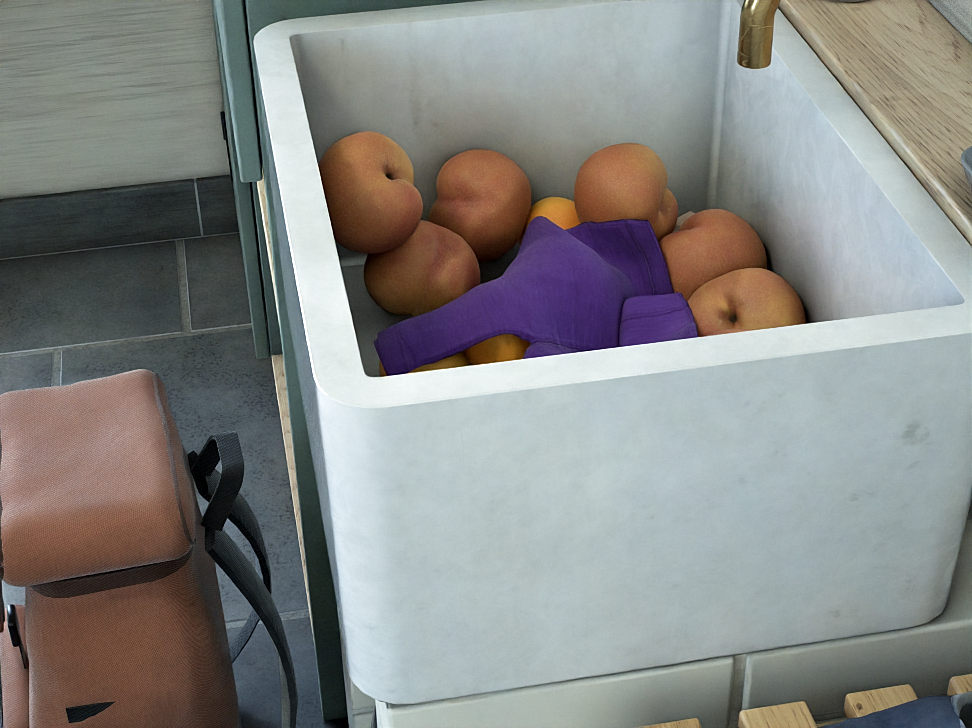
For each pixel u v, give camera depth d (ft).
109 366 7.799
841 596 3.527
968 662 3.731
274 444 7.301
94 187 8.491
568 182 4.701
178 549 4.682
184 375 7.729
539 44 4.452
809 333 3.172
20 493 4.694
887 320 3.202
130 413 4.999
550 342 4.012
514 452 3.133
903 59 4.040
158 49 8.138
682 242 4.292
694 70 4.579
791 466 3.284
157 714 4.921
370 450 3.074
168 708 4.919
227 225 8.701
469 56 4.435
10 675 5.237
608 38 4.479
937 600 3.606
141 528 4.633
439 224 4.446
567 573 3.340
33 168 8.370
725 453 3.232
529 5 4.418
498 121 4.556
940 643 3.677
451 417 3.058
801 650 3.610
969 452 3.366
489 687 3.490
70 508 4.628
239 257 8.550
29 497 4.684
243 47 4.503
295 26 4.341
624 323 4.139
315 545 5.529
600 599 3.400
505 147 4.604
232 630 6.381
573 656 3.482
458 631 3.378
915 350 3.169
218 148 8.495
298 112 3.949
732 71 4.520
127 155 8.424
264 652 6.284
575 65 4.506
